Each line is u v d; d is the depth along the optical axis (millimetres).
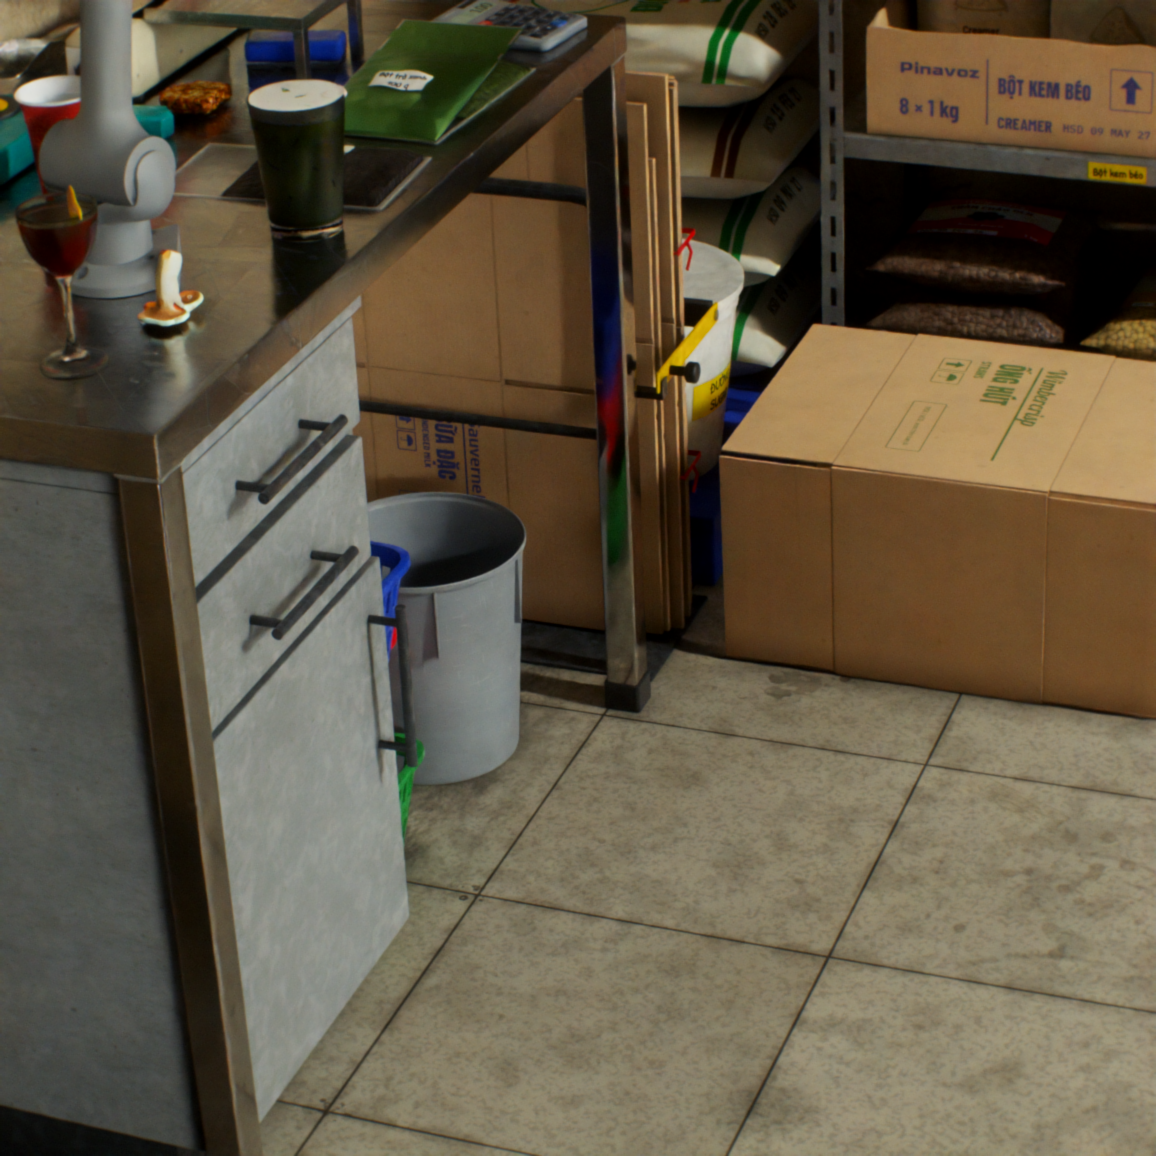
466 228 3585
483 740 3476
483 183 3449
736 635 3691
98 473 2458
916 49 3774
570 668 3708
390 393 3730
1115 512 3419
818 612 3631
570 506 3709
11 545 2526
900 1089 2941
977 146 3795
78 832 2647
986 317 3959
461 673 3414
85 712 2580
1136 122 3719
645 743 3547
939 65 3773
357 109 2946
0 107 2940
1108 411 3626
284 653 2746
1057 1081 2939
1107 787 3413
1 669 2593
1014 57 3734
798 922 3206
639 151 3468
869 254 4429
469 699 3436
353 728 2899
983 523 3489
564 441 3670
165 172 2576
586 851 3347
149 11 3069
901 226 4123
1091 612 3494
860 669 3649
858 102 3962
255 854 2722
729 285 3851
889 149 3835
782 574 3624
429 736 3448
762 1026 3045
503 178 3548
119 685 2552
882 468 3514
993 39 3733
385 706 2968
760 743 3535
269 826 2744
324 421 2745
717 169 4003
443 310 3648
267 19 3024
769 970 3131
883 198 4380
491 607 3396
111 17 2535
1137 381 3700
